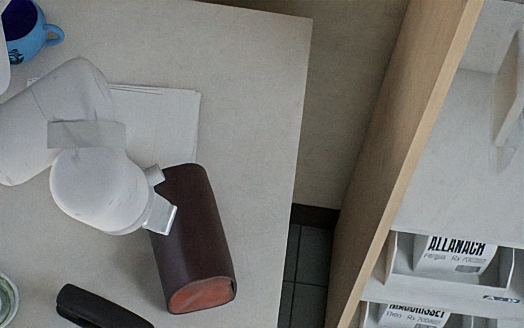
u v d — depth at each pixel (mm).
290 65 1826
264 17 1863
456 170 1993
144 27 1834
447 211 1956
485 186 1985
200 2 1865
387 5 1982
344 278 2345
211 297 1597
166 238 1572
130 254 1658
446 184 1979
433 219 1947
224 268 1550
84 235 1665
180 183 1595
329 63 2152
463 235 1939
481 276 2235
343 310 2275
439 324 2447
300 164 2483
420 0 1823
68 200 1095
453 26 1484
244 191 1720
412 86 1781
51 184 1103
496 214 1962
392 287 2210
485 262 2180
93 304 1562
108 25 1830
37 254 1645
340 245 2523
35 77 1762
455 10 1485
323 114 2304
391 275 2165
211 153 1743
